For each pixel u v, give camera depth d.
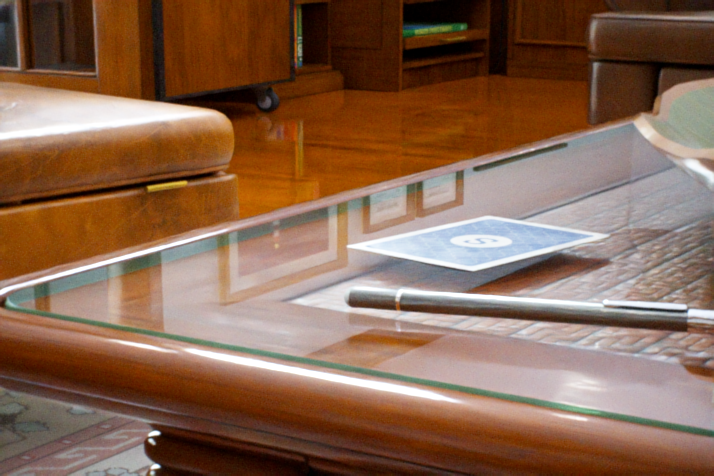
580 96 4.787
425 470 0.448
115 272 0.607
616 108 3.167
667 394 0.457
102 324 0.534
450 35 5.082
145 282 0.594
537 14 5.236
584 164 0.869
